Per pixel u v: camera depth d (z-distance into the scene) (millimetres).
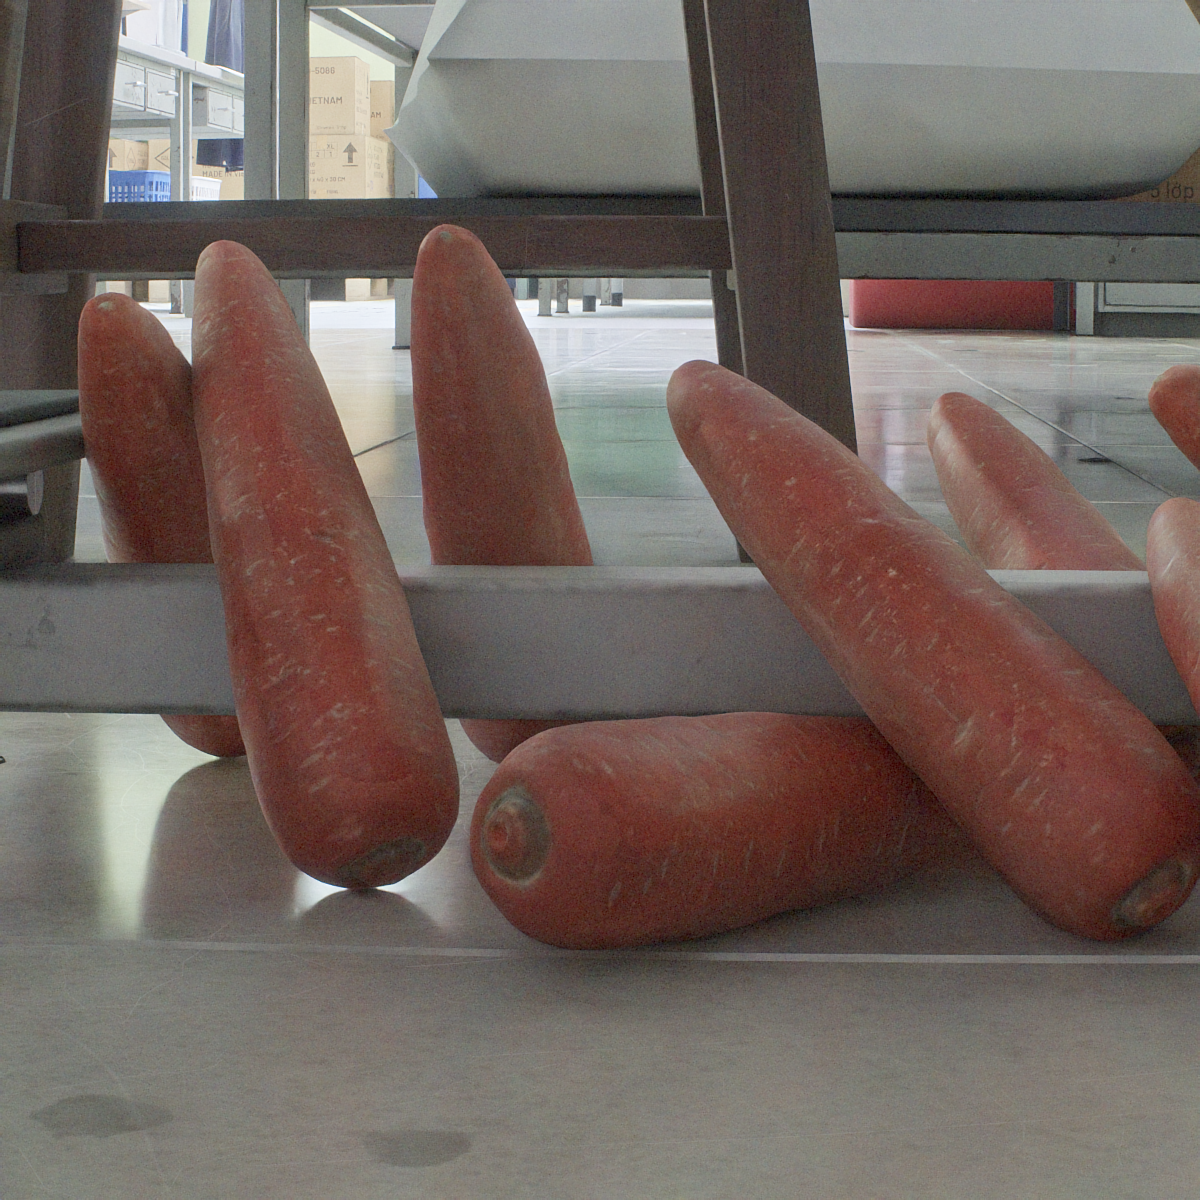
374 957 486
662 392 2791
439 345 574
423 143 1792
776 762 494
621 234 1023
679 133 1429
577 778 465
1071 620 575
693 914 479
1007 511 675
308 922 511
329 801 518
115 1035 433
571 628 582
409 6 3339
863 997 459
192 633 588
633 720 488
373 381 3084
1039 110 1438
